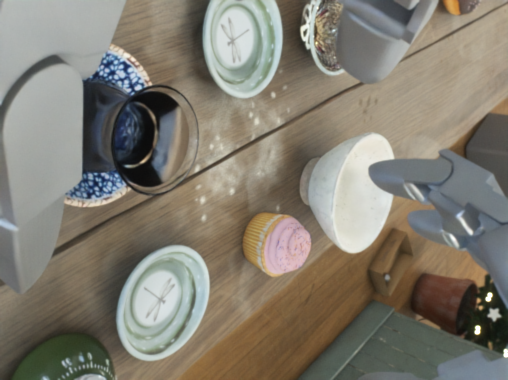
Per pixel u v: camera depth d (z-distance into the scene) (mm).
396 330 2342
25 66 63
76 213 386
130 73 376
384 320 2395
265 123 520
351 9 154
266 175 537
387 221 2491
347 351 2256
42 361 367
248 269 545
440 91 799
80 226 391
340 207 602
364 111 651
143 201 431
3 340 363
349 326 2390
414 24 145
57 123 75
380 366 2172
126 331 422
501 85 991
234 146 494
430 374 2093
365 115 655
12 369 372
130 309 428
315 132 585
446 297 2717
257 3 462
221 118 475
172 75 426
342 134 625
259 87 471
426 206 2785
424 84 755
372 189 603
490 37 907
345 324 2381
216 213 494
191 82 441
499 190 268
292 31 523
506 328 2456
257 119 510
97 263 408
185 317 471
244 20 461
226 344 1790
